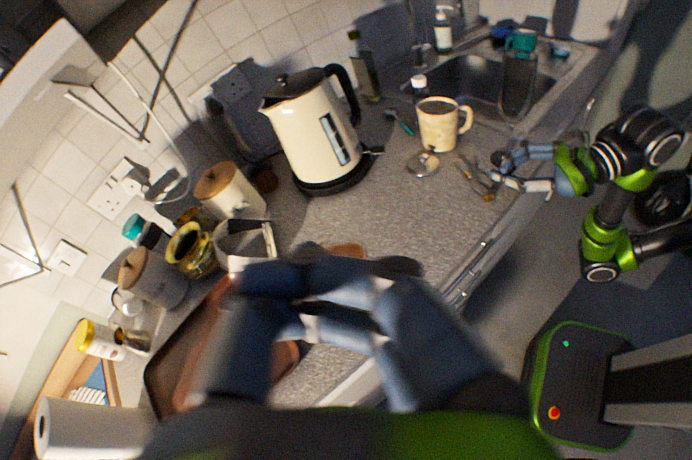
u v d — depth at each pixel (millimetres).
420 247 393
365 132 559
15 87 96
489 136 425
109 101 359
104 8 205
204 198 453
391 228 427
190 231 503
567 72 407
